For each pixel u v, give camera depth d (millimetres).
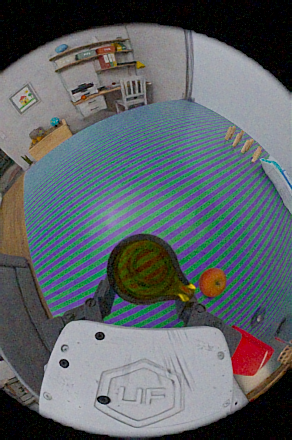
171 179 367
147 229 335
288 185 222
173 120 467
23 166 1775
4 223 1604
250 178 331
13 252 1376
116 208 364
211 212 322
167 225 330
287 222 257
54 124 1350
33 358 449
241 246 282
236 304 240
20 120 949
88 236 353
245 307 229
